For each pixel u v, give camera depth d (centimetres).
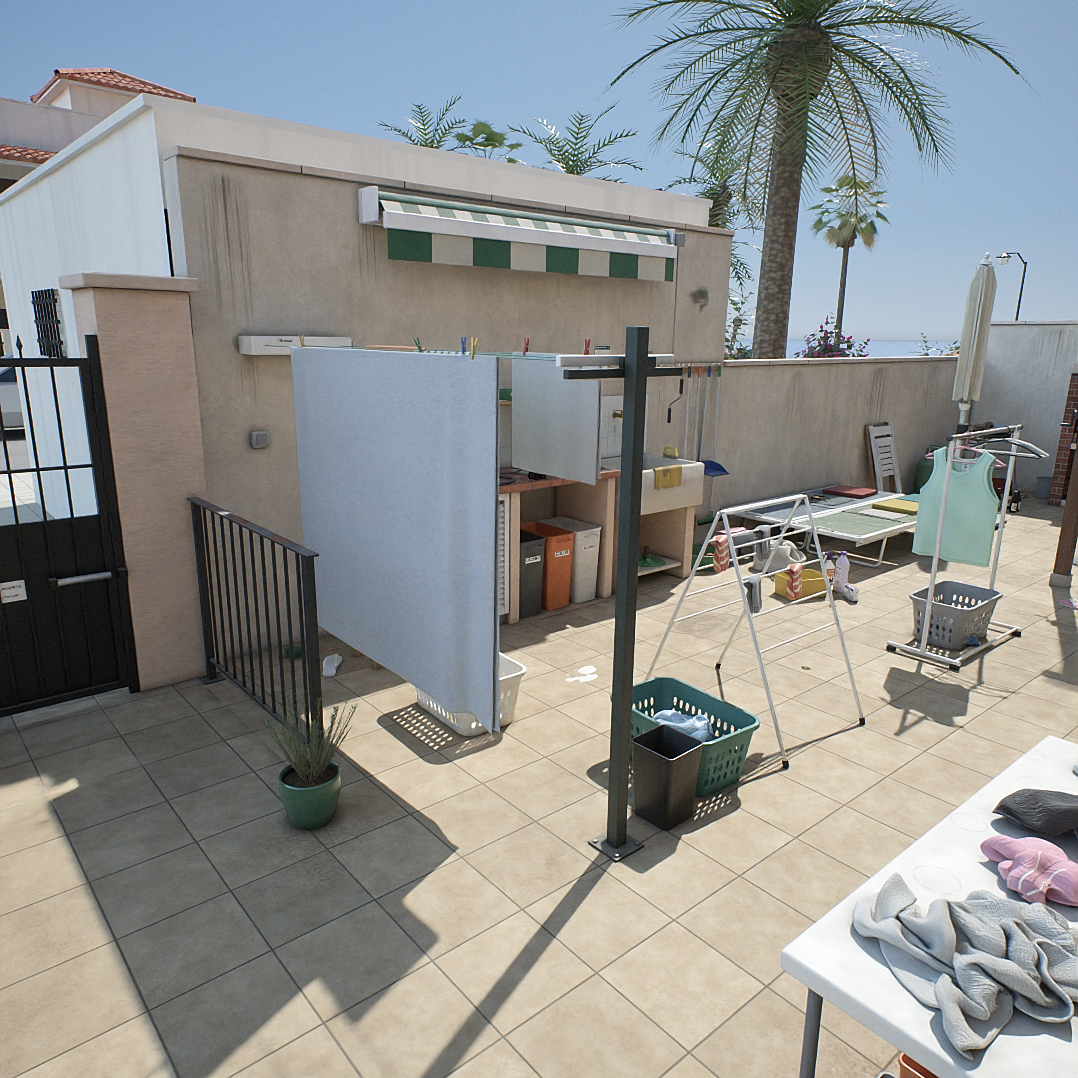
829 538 722.7
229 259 398.9
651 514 610.6
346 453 350.4
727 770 317.1
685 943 238.4
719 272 637.7
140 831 288.2
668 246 562.6
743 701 396.4
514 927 243.7
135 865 270.1
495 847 281.1
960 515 436.0
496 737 357.4
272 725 365.9
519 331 522.2
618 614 261.1
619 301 574.1
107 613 384.3
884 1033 122.7
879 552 677.6
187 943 236.3
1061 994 123.3
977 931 132.0
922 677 428.2
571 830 291.3
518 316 519.3
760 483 732.1
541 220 497.7
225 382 409.1
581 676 422.5
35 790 313.3
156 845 280.5
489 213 472.5
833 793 317.8
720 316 649.2
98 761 334.3
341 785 318.2
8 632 359.7
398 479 319.9
